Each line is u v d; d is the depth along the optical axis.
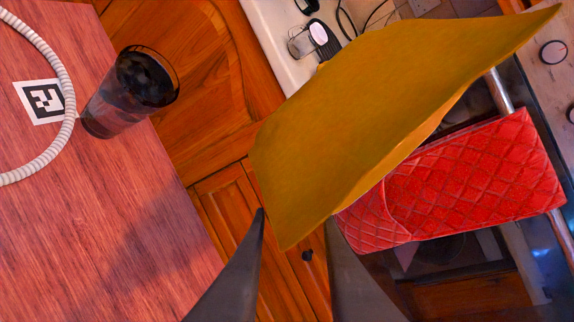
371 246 0.747
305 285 0.994
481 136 0.602
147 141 0.609
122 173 0.555
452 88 0.138
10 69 0.482
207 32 0.931
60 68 0.522
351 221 0.731
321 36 0.816
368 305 0.132
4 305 0.392
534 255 0.684
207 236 0.635
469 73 0.140
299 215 0.157
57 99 0.517
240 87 0.932
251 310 0.138
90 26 0.602
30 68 0.502
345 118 0.193
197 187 1.105
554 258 0.668
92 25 0.605
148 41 1.045
